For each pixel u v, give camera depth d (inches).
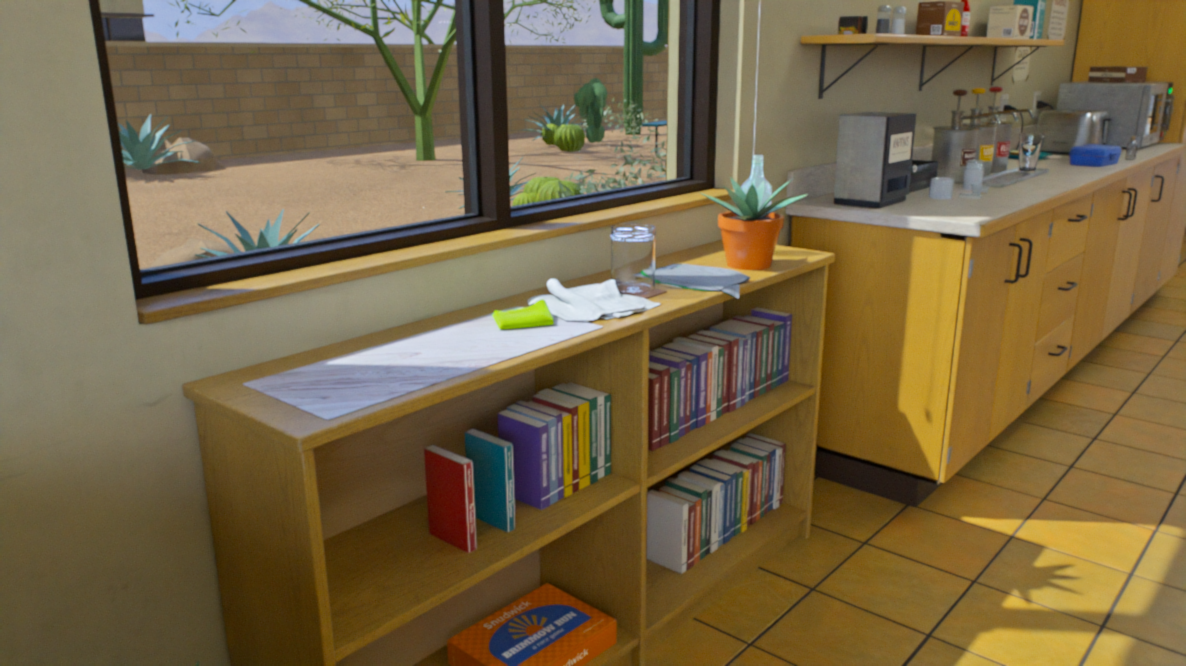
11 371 50.69
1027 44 141.94
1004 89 165.71
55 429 53.00
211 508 60.33
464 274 74.81
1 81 47.79
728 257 88.93
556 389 76.77
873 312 108.87
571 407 73.15
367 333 68.54
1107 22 188.86
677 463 80.66
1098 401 145.16
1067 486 116.68
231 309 59.91
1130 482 117.68
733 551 94.97
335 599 60.56
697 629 87.99
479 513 70.72
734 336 92.75
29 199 49.79
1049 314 130.21
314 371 59.96
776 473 102.52
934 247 102.31
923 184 123.14
